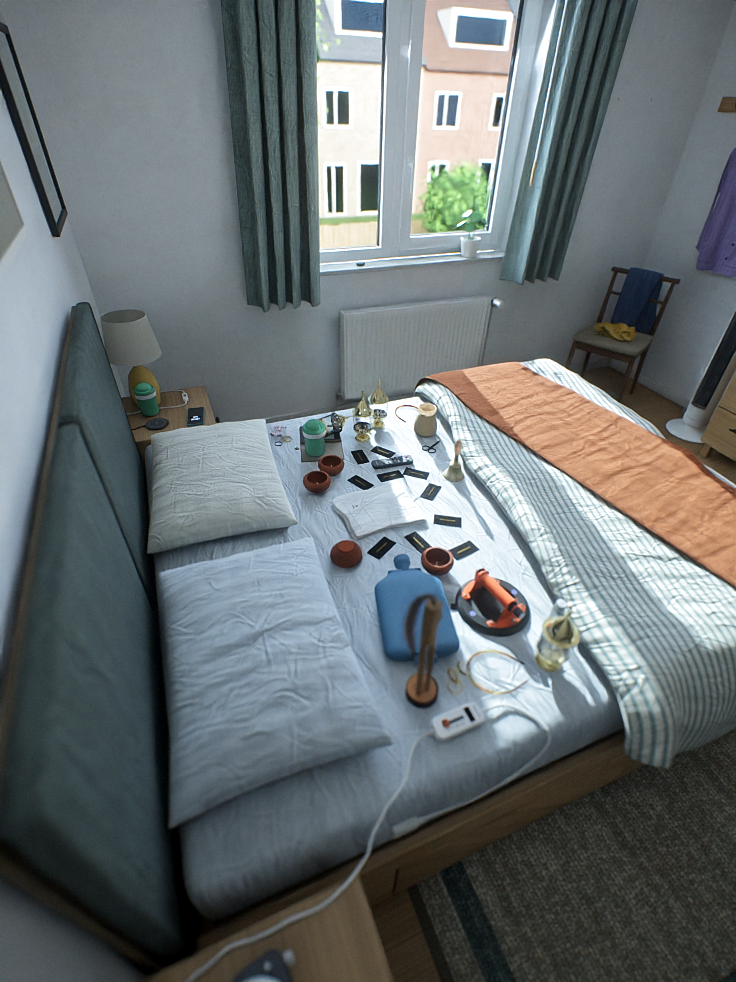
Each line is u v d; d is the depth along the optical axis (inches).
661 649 47.20
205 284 100.08
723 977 47.89
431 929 50.14
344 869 41.09
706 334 128.63
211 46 79.62
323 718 40.38
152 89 79.97
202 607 47.84
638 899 52.42
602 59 95.95
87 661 28.95
